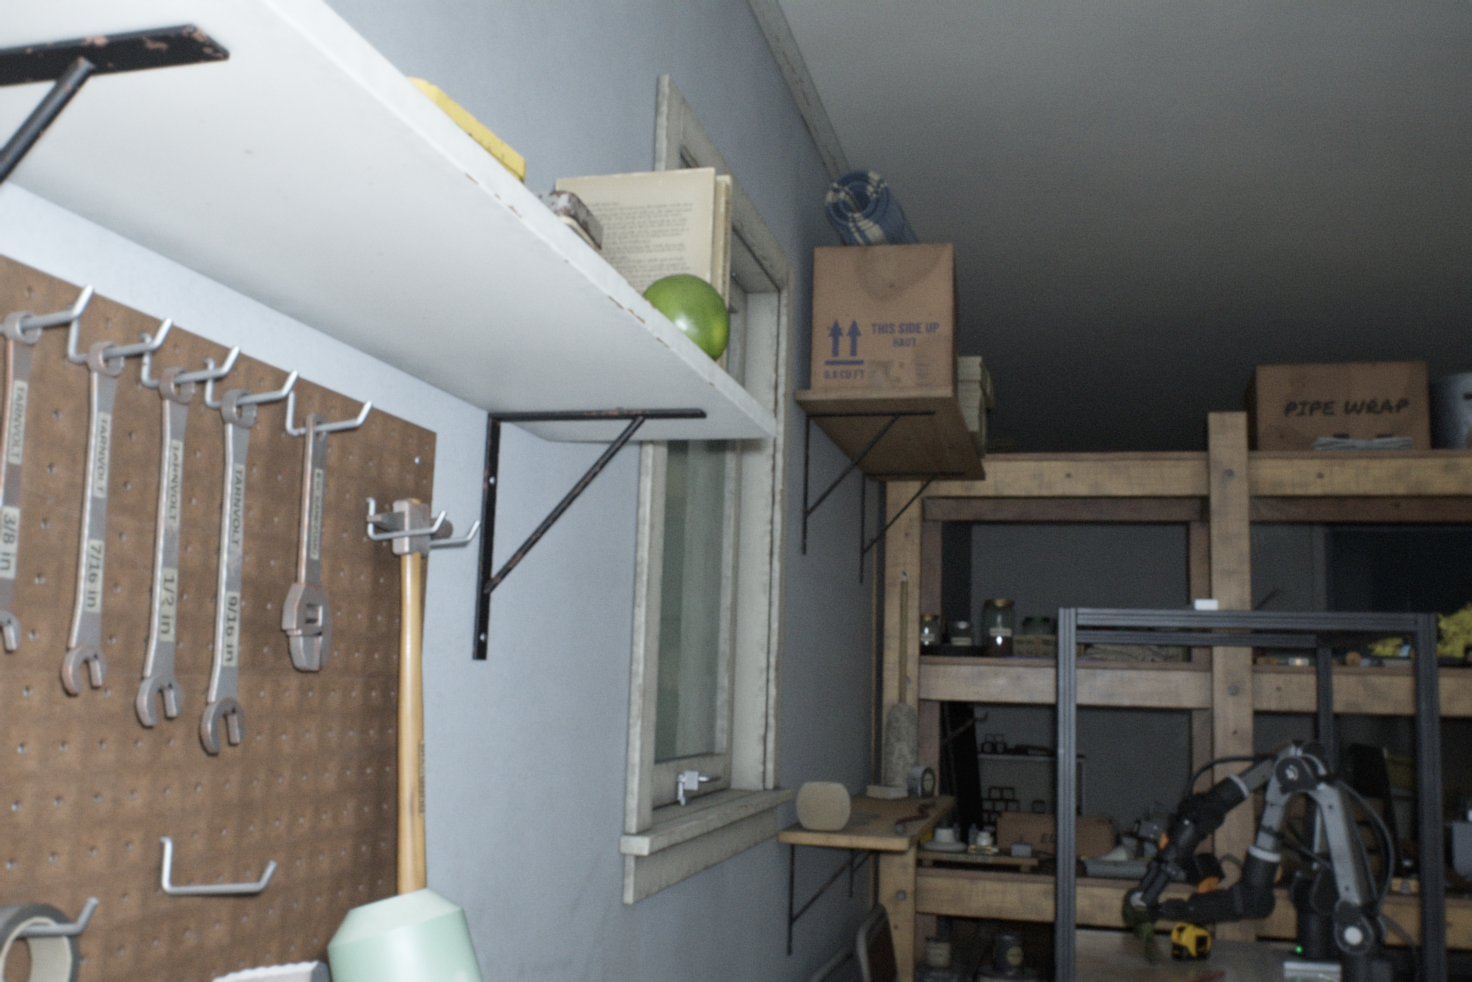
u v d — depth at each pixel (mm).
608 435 1169
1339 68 2174
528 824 1171
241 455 685
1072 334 3884
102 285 653
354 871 840
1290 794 2287
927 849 3272
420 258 683
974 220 2966
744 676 2093
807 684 2414
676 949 1609
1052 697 3164
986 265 3279
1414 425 3215
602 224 1062
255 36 445
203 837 692
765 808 1928
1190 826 2571
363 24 898
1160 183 2707
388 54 931
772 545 2121
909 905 3138
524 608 1165
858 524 2998
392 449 891
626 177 1063
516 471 1149
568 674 1267
